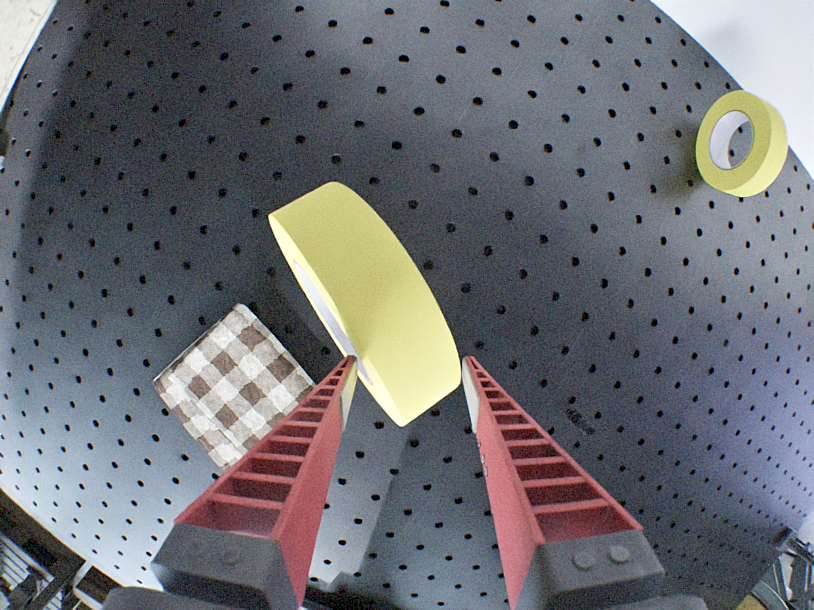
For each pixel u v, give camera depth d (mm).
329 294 143
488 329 448
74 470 456
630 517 70
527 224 433
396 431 461
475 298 443
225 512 77
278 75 397
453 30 397
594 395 467
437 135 415
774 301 464
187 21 378
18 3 996
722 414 486
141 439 452
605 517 76
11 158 384
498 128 416
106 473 458
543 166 424
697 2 342
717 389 479
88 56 373
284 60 394
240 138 406
